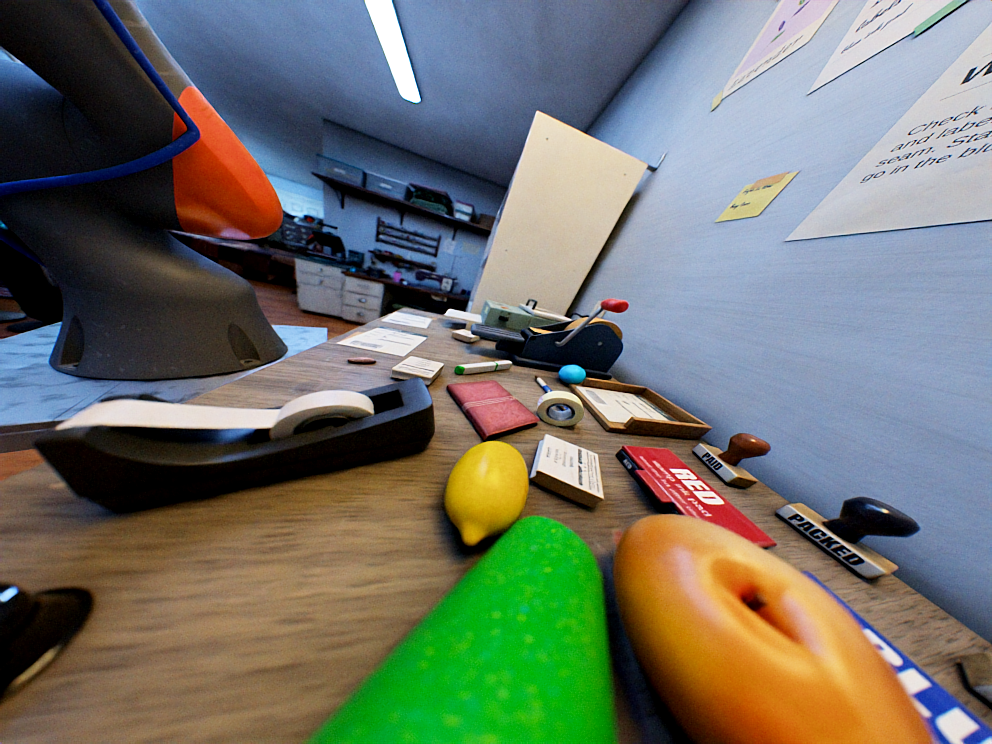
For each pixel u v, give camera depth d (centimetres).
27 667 6.5
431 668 5.6
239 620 8.3
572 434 25.6
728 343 34.6
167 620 8.0
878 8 29.7
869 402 21.9
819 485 23.2
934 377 19.4
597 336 44.3
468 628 6.4
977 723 9.4
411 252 268.2
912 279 21.7
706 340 37.7
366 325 45.2
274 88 176.0
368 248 260.2
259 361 40.6
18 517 9.4
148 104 20.5
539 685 5.4
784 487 25.3
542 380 37.6
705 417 34.5
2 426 21.7
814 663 6.6
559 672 5.8
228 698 6.9
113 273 26.8
